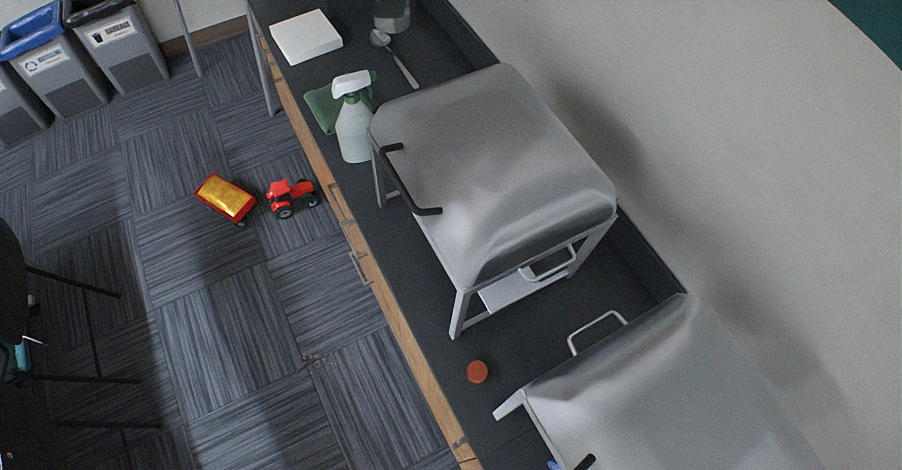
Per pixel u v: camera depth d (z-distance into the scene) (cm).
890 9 37.9
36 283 177.7
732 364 56.6
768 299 71.6
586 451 53.0
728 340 58.8
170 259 187.5
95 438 151.4
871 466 61.0
